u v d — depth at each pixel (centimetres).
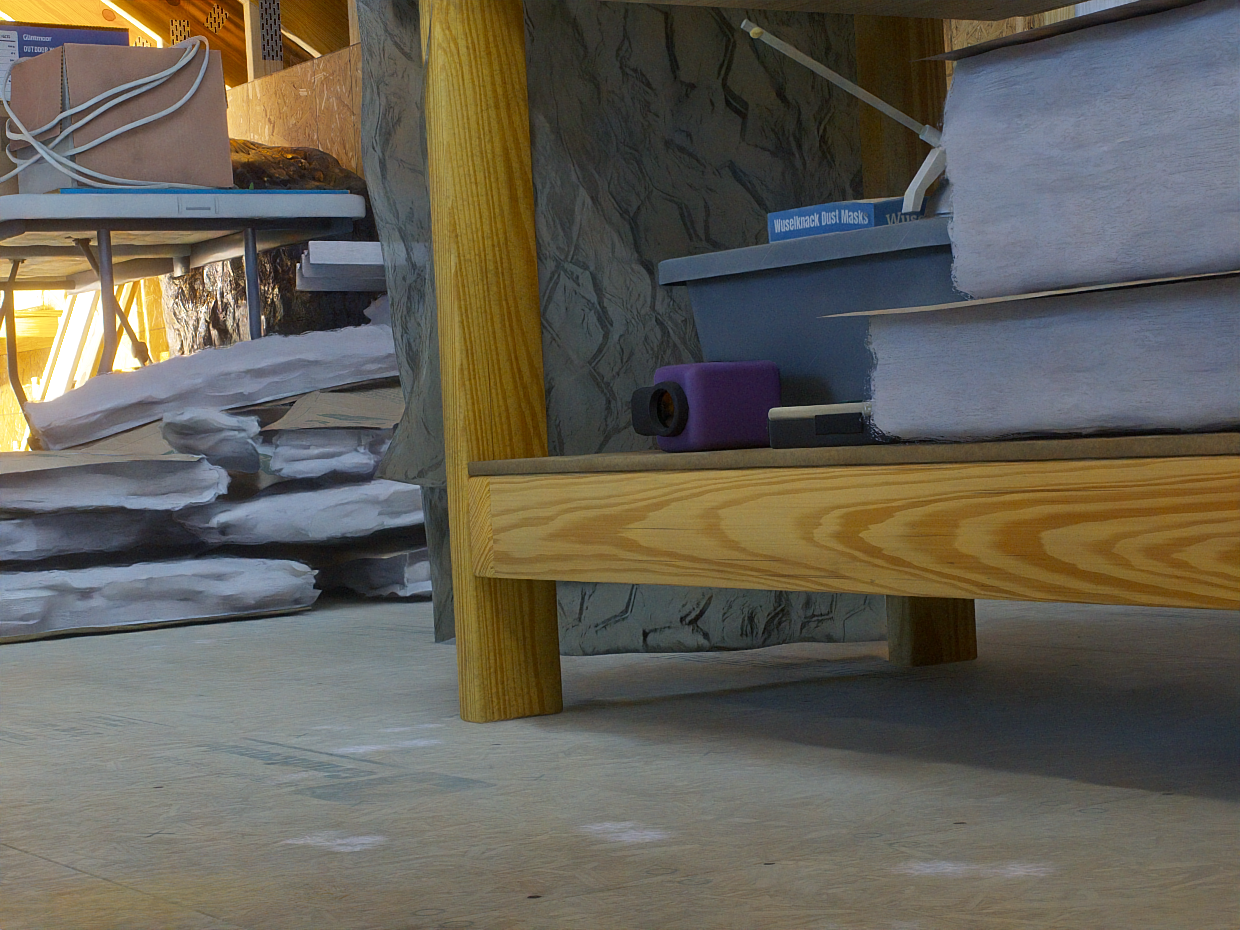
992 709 205.9
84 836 165.2
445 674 262.6
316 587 405.8
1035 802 156.9
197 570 358.9
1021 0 225.1
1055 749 180.2
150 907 138.1
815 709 212.8
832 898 129.5
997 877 132.8
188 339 596.2
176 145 476.7
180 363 436.7
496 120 217.8
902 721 201.3
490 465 211.6
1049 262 151.8
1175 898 124.7
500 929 126.4
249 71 655.2
